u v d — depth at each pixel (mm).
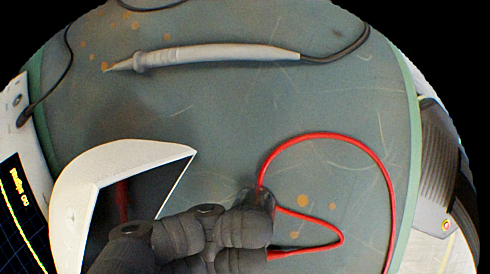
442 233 562
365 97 106
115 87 144
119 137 169
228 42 110
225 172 165
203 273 94
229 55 107
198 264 93
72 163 127
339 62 98
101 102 154
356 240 165
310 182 152
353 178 140
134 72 134
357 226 158
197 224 80
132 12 98
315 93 117
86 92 150
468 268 752
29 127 167
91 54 126
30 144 174
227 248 95
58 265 156
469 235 346
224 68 122
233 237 81
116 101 151
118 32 112
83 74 139
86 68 135
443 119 337
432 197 521
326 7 68
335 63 100
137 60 114
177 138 159
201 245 82
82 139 178
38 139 193
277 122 135
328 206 157
